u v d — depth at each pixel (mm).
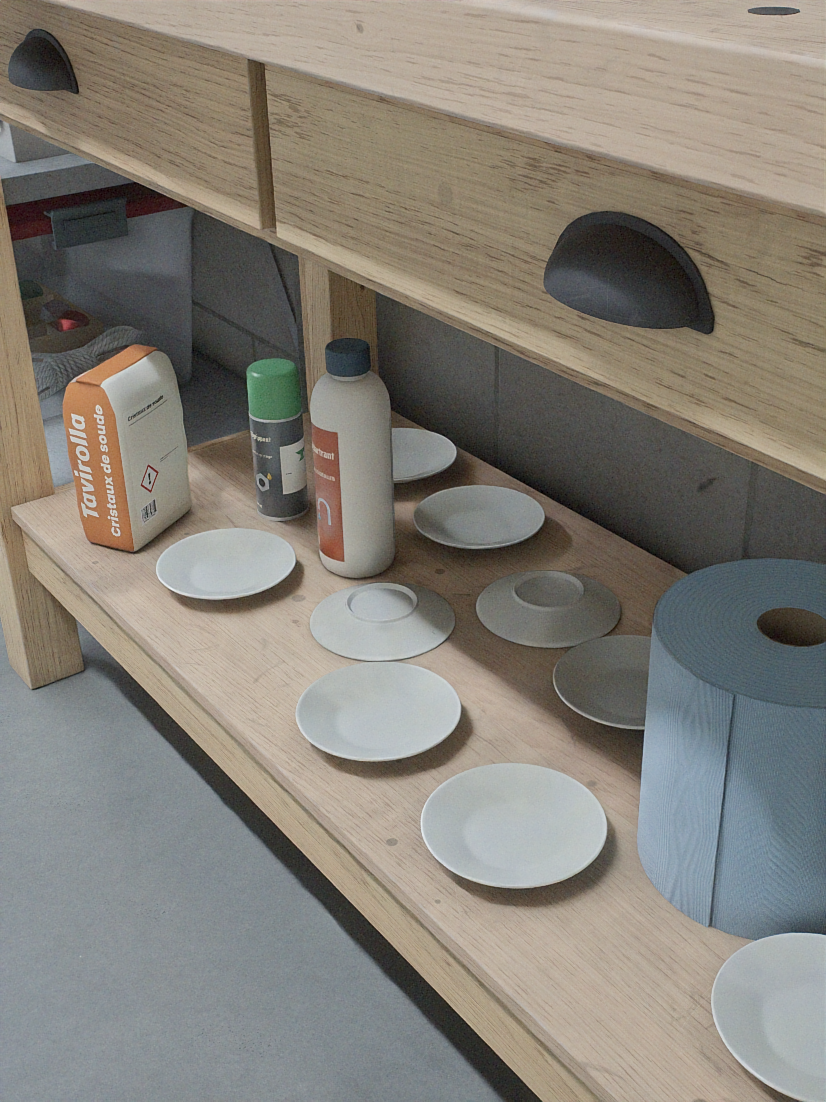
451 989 1021
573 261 610
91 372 1398
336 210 799
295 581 1405
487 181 678
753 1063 852
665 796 968
